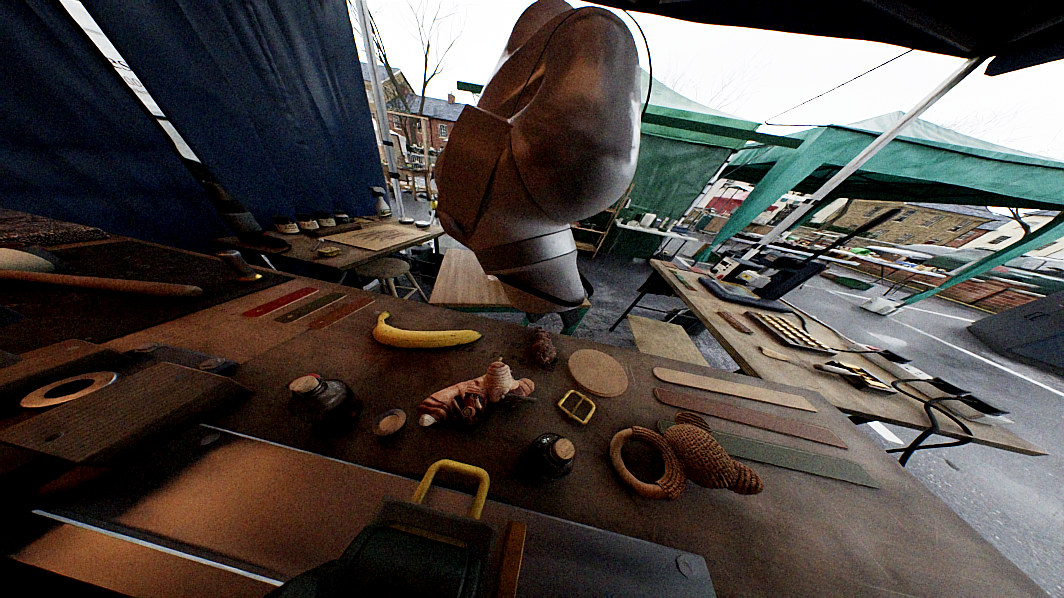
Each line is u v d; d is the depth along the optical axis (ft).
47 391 0.600
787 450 0.908
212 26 2.159
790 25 2.703
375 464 0.654
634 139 0.324
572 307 0.527
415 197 15.852
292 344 0.971
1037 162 6.353
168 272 1.237
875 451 0.986
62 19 1.613
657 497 0.656
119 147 1.971
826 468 0.868
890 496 0.823
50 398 0.588
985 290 15.349
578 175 0.302
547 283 0.489
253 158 2.746
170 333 0.919
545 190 0.332
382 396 0.835
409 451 0.696
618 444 0.784
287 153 3.037
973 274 8.558
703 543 0.621
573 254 0.490
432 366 0.991
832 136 6.740
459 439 0.750
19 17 1.496
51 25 1.584
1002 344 8.622
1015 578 0.669
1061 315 8.208
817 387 1.690
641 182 9.289
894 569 0.641
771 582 0.577
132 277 1.155
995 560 0.701
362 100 3.697
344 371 0.899
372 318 1.200
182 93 2.136
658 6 2.773
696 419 0.827
